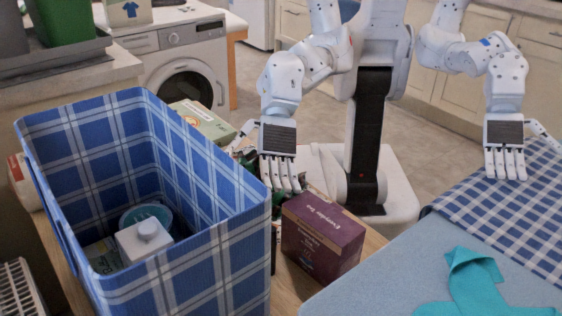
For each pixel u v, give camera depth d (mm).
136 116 761
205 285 483
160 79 1940
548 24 2047
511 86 867
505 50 931
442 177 2345
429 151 2569
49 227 898
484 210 787
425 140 2677
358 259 767
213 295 503
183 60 1988
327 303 611
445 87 2642
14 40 1154
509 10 2169
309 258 777
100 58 1313
